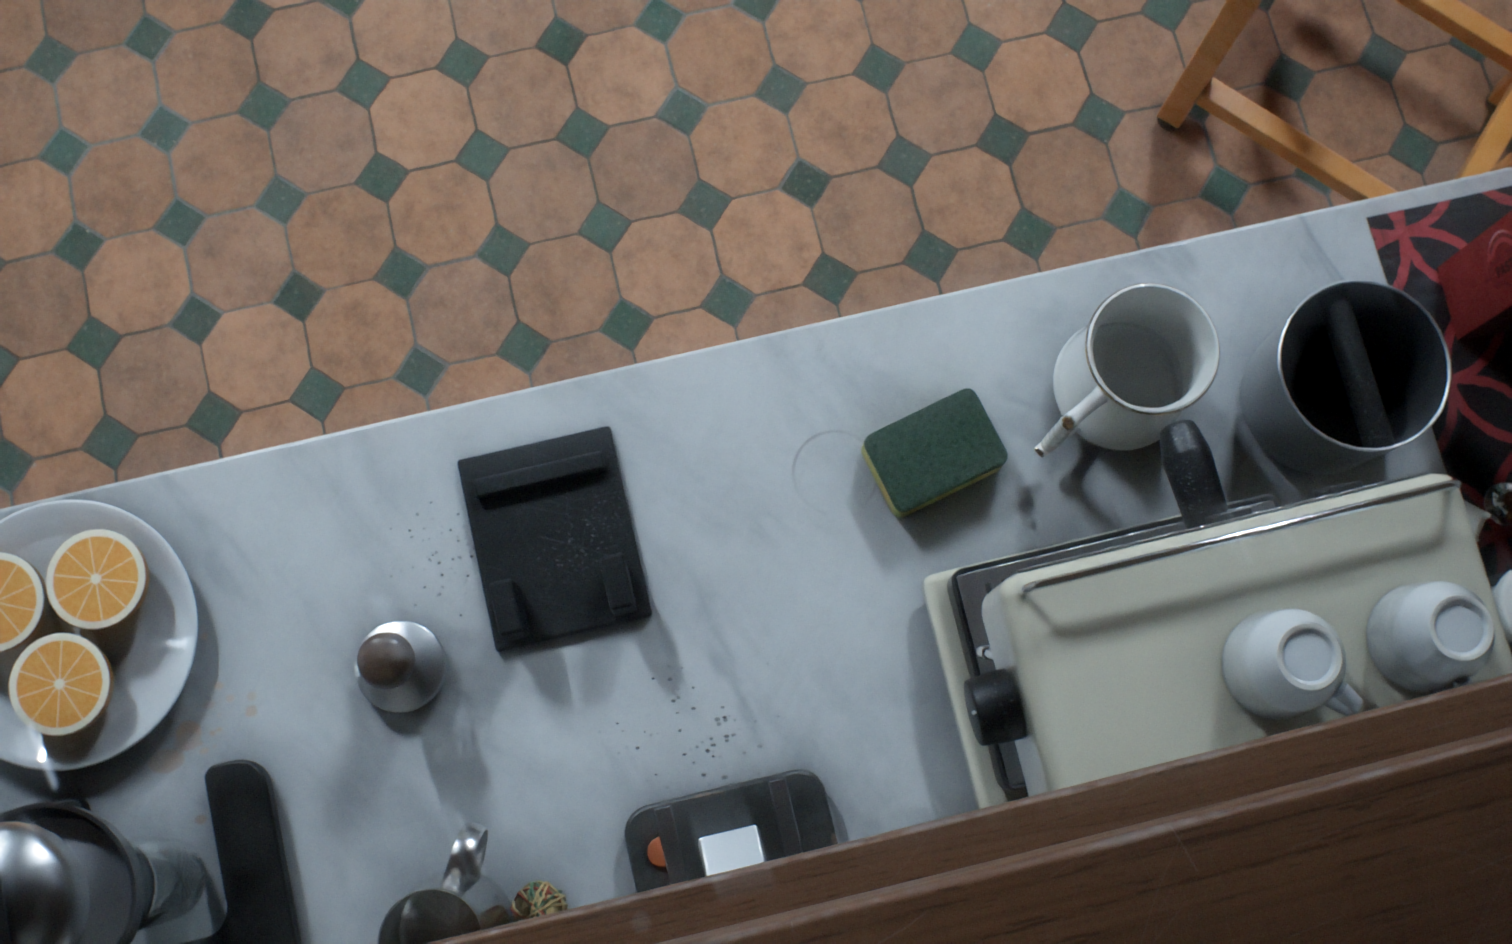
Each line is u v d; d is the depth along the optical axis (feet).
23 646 4.099
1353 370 3.935
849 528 4.190
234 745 4.077
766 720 4.094
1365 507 3.032
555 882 4.014
